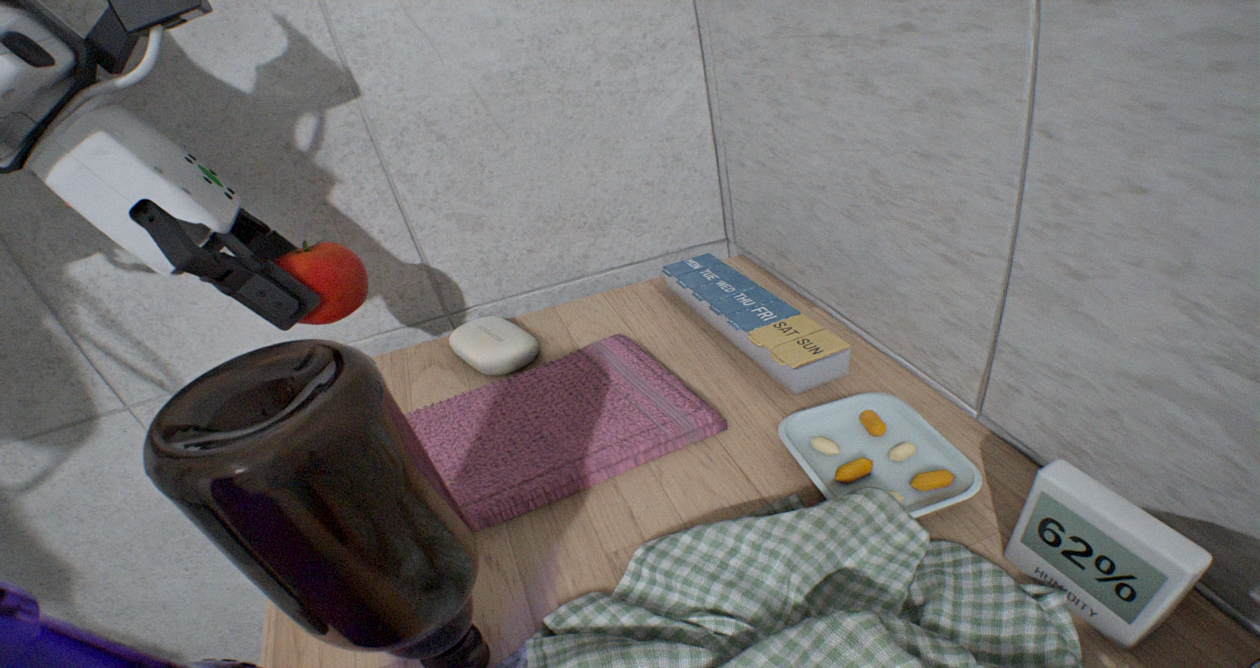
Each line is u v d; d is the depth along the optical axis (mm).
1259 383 177
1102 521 198
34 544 555
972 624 222
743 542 272
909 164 319
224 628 696
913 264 349
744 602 254
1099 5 184
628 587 280
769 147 454
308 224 479
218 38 389
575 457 349
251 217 392
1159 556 179
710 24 460
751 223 534
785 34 375
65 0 343
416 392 457
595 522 321
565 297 583
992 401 322
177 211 298
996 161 262
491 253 538
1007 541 263
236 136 428
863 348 412
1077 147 219
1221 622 202
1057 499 216
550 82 473
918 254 341
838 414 348
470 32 437
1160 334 211
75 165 270
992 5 227
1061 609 217
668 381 396
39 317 447
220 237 322
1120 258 218
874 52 308
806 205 437
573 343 480
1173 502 224
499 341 459
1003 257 280
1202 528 213
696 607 264
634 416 372
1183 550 176
